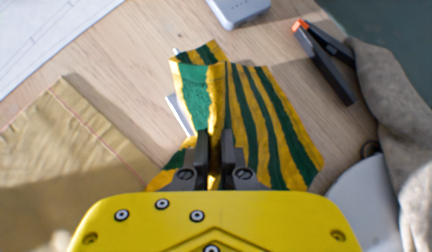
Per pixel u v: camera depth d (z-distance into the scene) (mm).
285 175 281
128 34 306
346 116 324
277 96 304
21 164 258
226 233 84
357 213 273
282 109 301
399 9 587
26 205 249
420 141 278
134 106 290
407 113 286
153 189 260
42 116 270
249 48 324
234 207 93
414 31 592
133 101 291
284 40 334
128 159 275
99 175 267
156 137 286
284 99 309
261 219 89
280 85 320
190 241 81
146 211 91
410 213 254
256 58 323
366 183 281
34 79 280
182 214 90
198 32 319
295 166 288
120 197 98
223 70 162
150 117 290
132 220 88
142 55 303
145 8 316
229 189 137
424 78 651
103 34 302
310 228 86
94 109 280
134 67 299
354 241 83
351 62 329
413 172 260
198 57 216
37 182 256
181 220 88
